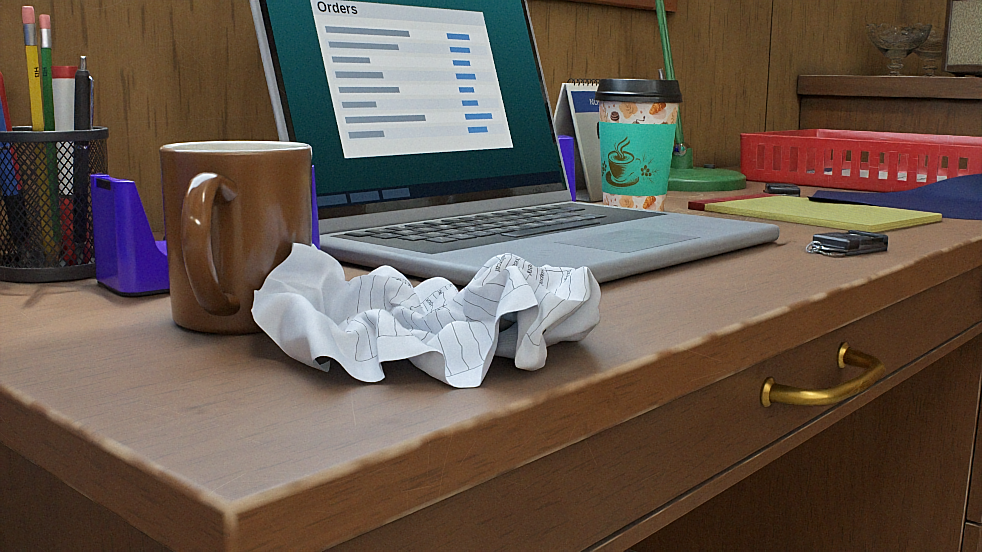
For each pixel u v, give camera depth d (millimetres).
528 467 477
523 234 740
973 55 1749
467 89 882
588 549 531
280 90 733
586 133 1098
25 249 649
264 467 335
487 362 429
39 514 436
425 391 420
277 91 731
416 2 854
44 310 557
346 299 512
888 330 832
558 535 505
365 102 792
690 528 1376
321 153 751
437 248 682
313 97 754
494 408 400
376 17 816
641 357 477
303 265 512
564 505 505
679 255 703
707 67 1504
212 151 485
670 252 694
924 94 1594
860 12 1908
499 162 896
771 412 678
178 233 501
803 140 1281
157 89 836
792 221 944
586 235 748
